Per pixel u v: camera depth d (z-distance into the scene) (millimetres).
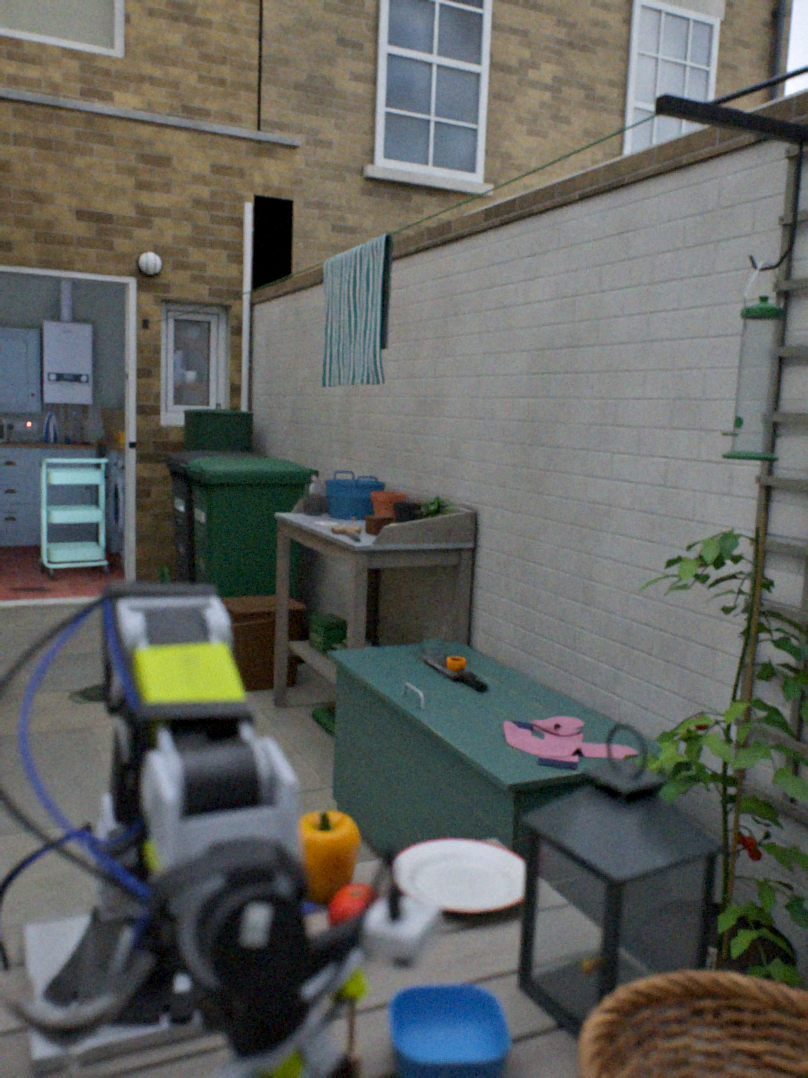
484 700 2466
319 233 6986
